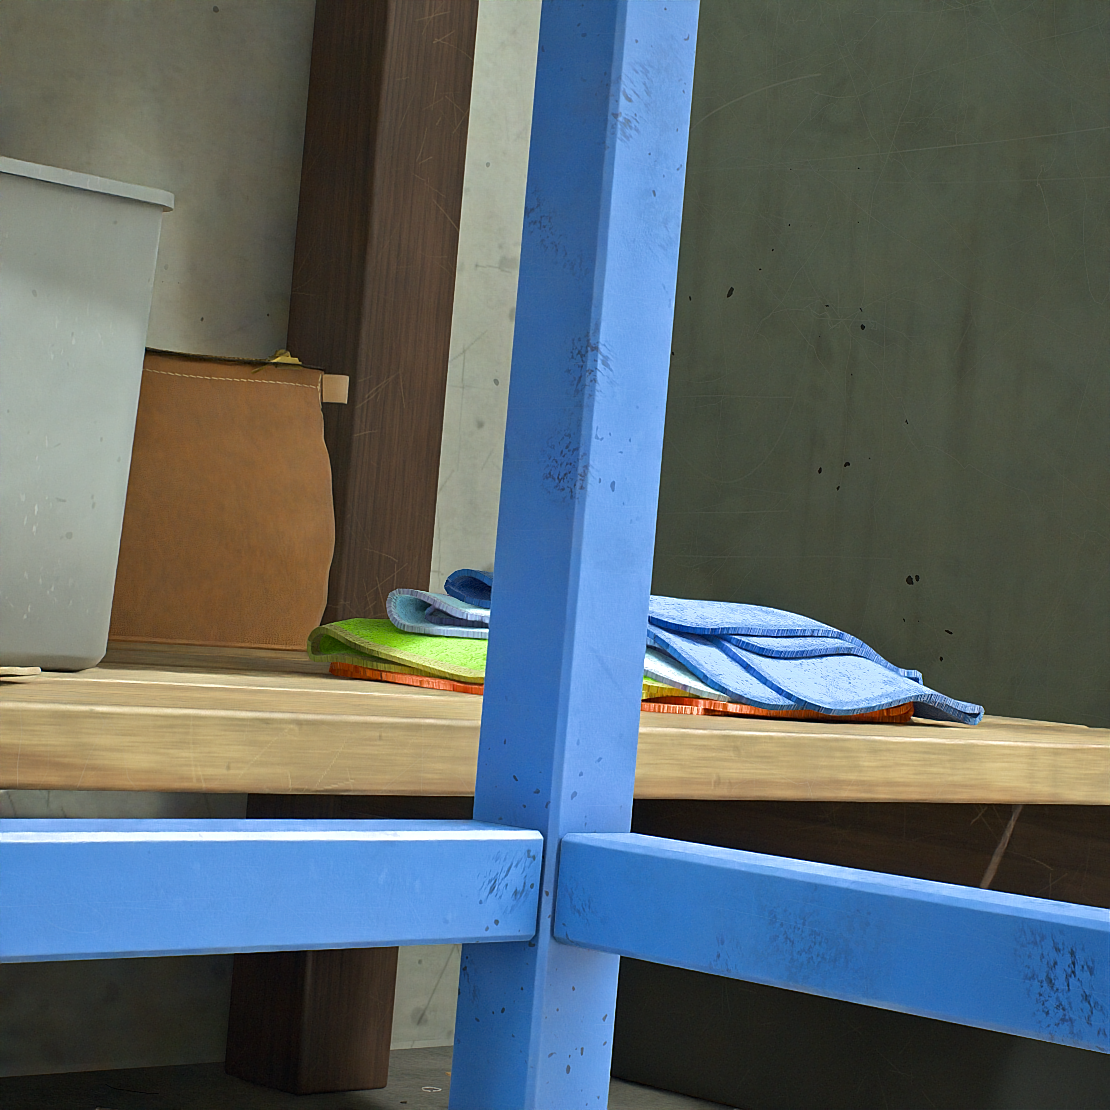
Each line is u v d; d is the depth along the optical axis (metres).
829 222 1.409
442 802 1.327
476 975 0.600
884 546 1.369
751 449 1.435
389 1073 1.456
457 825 0.584
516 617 0.599
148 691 0.730
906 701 0.933
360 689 0.863
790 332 1.422
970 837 1.108
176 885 0.517
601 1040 0.601
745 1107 1.433
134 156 1.383
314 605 1.231
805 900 0.542
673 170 0.604
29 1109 1.282
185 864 0.518
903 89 1.381
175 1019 1.427
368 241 1.376
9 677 0.743
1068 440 1.297
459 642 0.928
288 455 1.233
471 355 1.547
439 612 0.965
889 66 1.388
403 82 1.385
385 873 0.555
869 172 1.393
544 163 0.602
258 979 1.395
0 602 0.778
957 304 1.348
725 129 1.464
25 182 0.773
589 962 0.597
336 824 0.562
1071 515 1.293
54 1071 1.376
